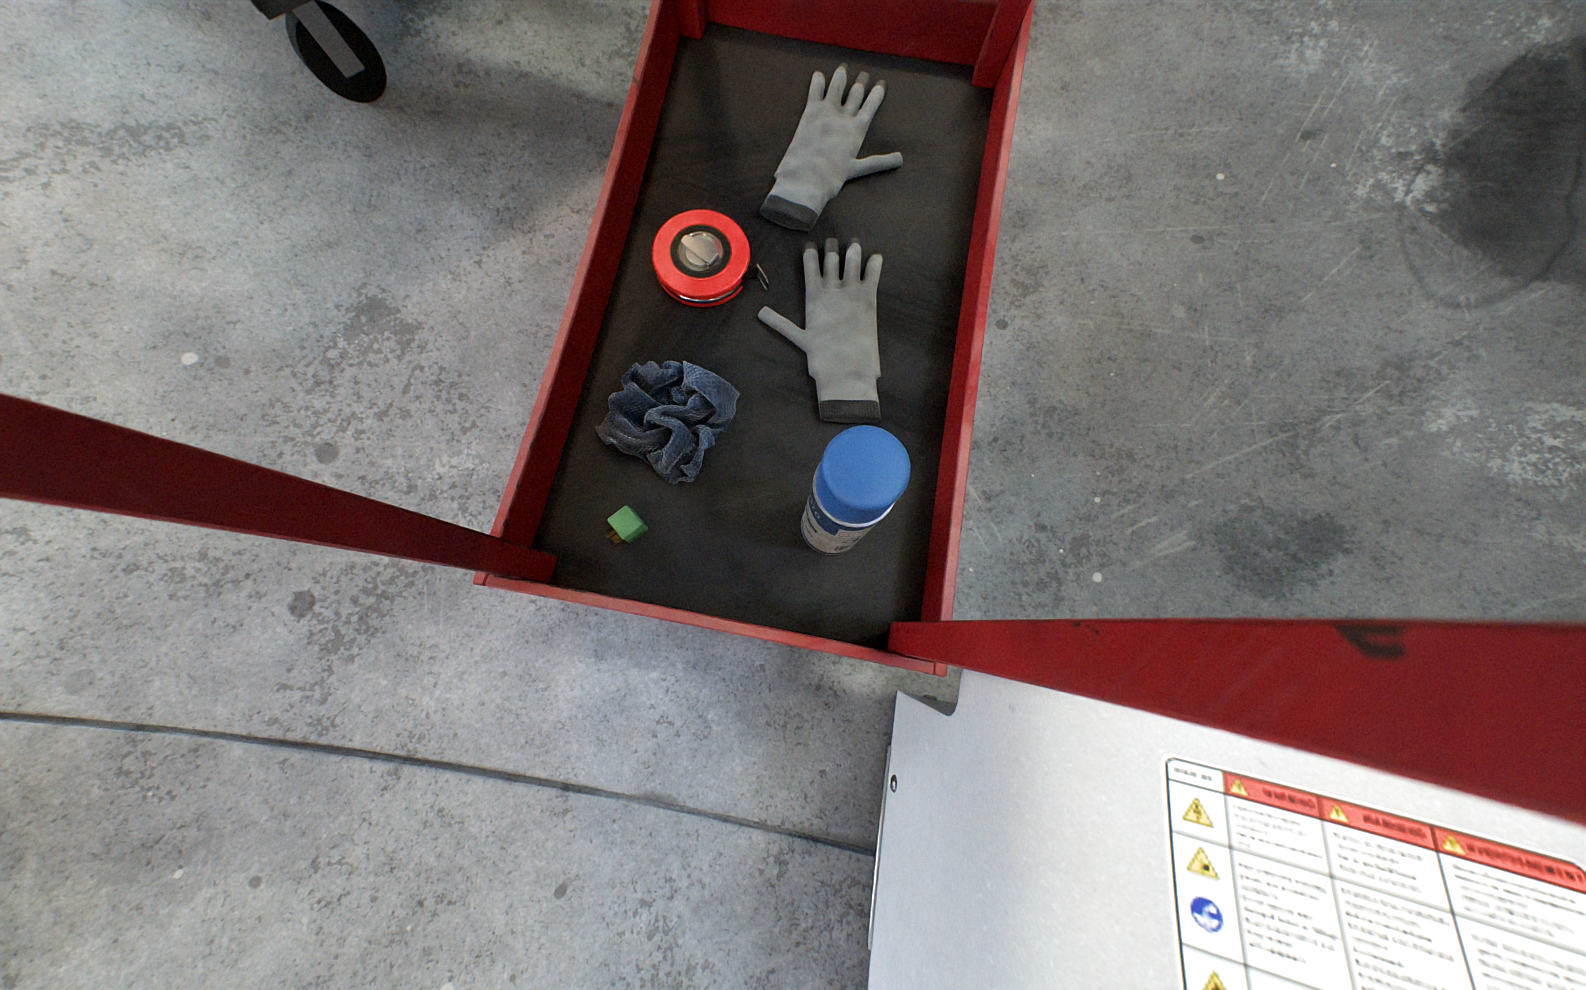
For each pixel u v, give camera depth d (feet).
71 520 2.255
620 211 1.854
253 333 2.473
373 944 1.906
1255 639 0.417
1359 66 2.897
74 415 0.577
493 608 2.182
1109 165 2.780
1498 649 0.302
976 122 2.081
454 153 2.742
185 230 2.588
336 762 2.039
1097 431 2.419
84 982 1.900
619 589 1.615
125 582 2.198
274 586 2.197
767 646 2.156
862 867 1.966
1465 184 2.725
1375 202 2.711
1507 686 0.298
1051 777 1.041
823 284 1.859
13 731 2.073
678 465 1.687
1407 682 0.331
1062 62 2.934
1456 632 0.317
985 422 2.425
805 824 1.996
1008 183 2.755
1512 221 2.674
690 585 1.621
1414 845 0.954
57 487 0.574
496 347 2.484
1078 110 2.862
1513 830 0.965
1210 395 2.467
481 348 2.482
